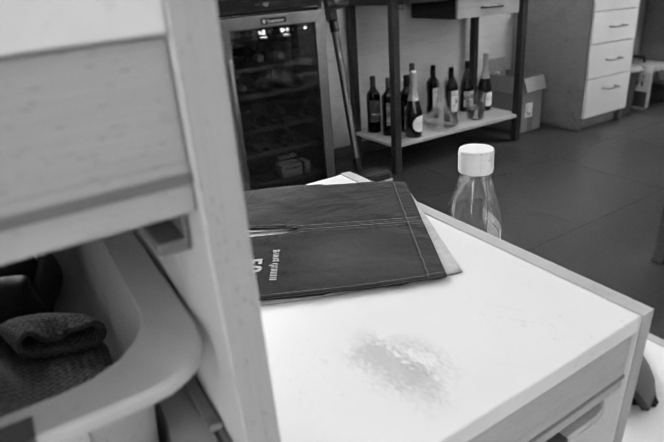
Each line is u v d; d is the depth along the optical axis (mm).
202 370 273
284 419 336
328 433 323
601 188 2377
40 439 181
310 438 321
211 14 162
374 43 2891
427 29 3047
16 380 292
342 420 332
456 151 3008
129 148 167
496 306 433
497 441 354
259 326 211
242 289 201
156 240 207
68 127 155
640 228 1996
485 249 522
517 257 504
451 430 318
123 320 298
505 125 3310
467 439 327
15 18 137
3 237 155
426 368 371
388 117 2765
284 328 426
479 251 519
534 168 2671
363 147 3080
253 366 216
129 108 163
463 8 2601
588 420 421
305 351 398
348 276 484
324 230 576
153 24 156
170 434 273
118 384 204
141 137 168
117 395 198
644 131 3128
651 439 599
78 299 449
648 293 1601
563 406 391
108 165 165
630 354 423
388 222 583
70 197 162
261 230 594
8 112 146
